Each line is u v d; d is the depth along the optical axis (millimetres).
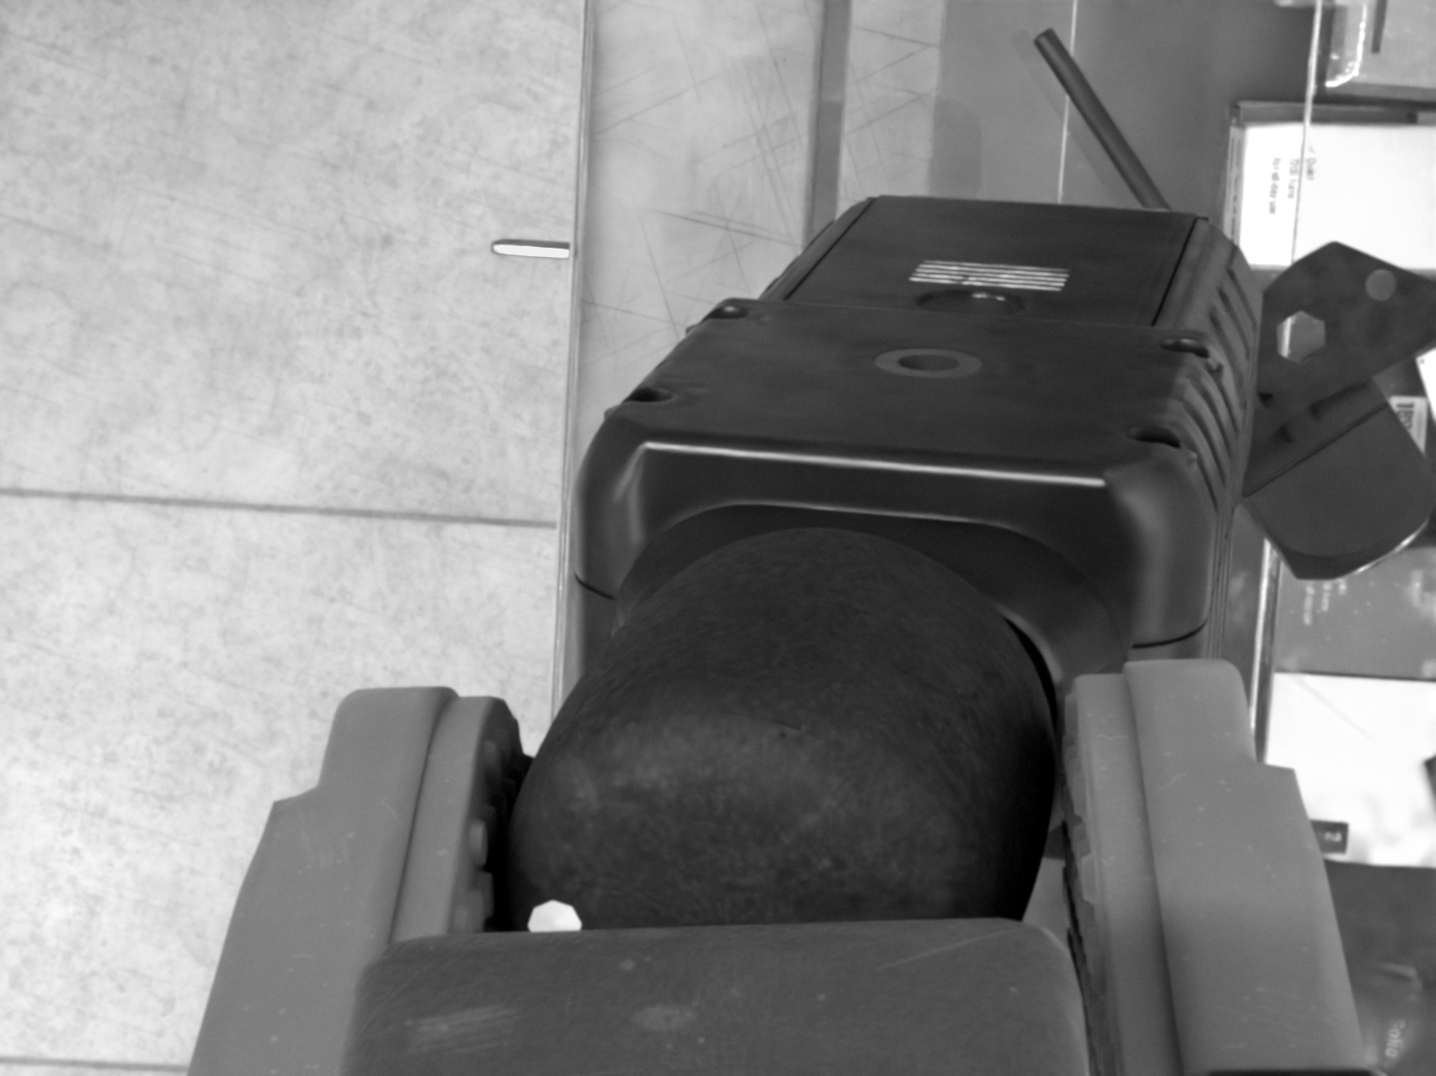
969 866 186
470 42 1505
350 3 1504
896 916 184
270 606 1555
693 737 185
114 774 1573
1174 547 225
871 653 192
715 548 224
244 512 1548
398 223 1521
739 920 187
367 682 1560
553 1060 126
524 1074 125
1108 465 223
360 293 1527
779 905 186
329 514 1546
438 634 1555
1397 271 520
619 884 188
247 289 1529
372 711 198
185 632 1559
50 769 1573
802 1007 127
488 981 130
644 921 188
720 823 185
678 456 229
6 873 1583
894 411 235
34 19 1511
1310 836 180
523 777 209
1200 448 235
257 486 1545
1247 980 169
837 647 191
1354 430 538
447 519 1545
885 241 294
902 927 132
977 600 210
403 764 192
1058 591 221
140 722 1568
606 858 188
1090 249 292
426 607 1553
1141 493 223
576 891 189
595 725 188
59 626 1561
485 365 1531
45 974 1591
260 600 1555
